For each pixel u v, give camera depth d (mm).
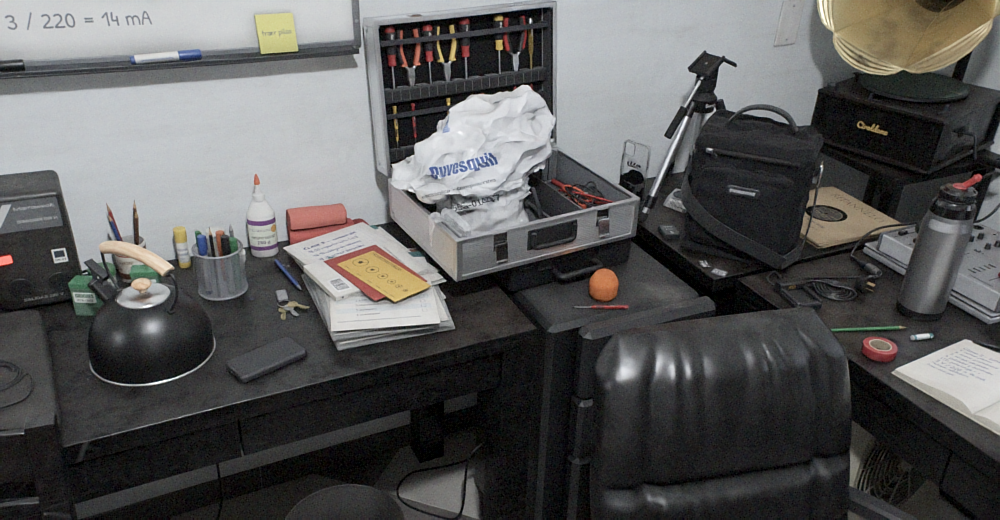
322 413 1705
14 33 1719
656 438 1430
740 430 1454
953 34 2115
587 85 2323
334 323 1735
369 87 2066
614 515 1454
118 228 1973
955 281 1954
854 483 2016
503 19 2092
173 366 1644
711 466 1457
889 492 2149
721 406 1432
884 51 2208
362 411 1745
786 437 1479
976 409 1640
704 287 2124
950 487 1648
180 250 1984
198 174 1990
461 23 2026
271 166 2052
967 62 2569
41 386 1566
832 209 2337
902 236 2084
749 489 1493
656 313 1919
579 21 2226
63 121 1831
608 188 2061
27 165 1842
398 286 1834
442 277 1905
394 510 2034
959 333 1874
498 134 1869
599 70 2318
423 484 2493
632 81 2380
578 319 1890
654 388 1418
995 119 2472
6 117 1788
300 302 1896
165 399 1606
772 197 1981
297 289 1941
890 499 2171
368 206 2207
